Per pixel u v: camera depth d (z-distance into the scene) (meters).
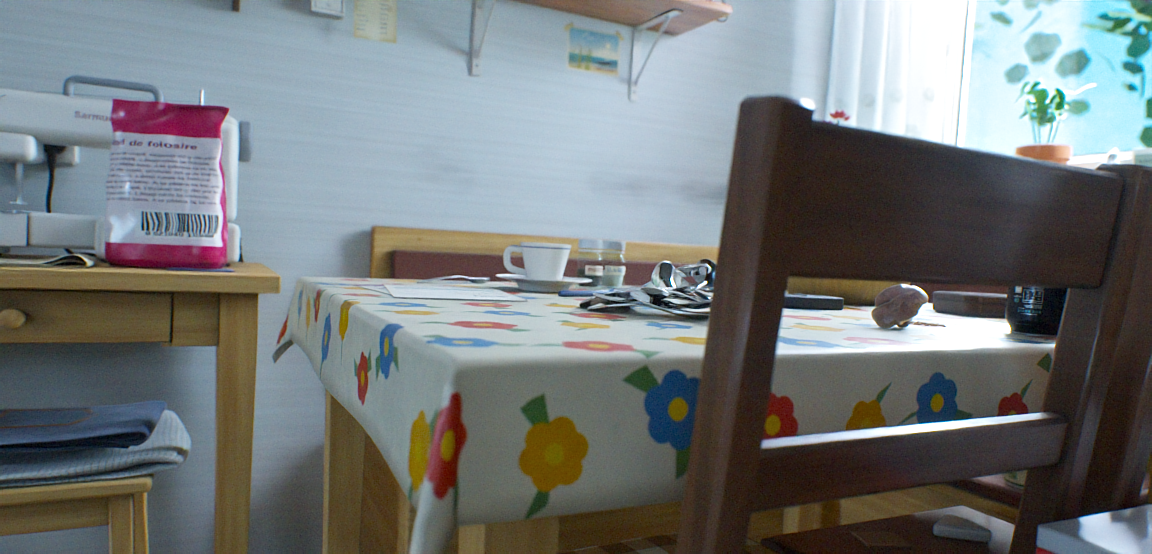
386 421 0.529
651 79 1.892
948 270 0.455
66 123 1.168
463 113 1.675
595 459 0.446
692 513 0.412
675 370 0.473
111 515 1.059
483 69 1.688
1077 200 0.504
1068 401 0.558
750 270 0.376
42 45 1.317
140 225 1.086
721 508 0.396
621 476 0.453
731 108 2.014
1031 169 0.474
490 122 1.706
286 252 1.528
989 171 0.455
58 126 1.164
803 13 2.102
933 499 1.345
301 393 1.563
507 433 0.421
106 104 1.193
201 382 1.475
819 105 2.156
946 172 0.437
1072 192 0.499
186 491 1.478
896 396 0.569
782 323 0.740
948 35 1.979
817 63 2.140
